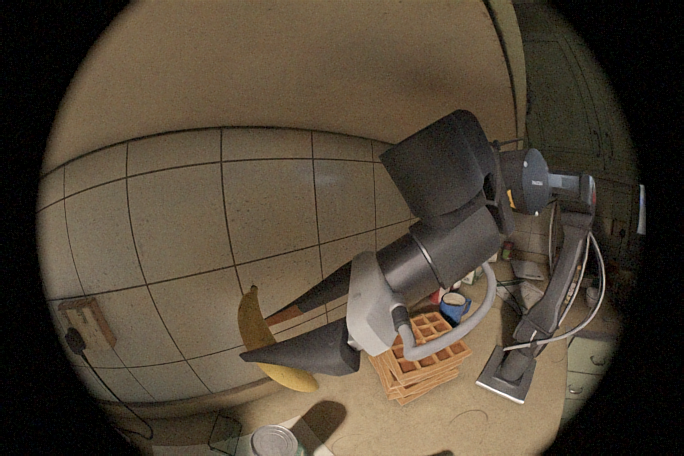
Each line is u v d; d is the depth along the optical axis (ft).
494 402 0.542
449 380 0.897
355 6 0.176
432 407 0.718
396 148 0.305
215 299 0.753
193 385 0.610
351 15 0.201
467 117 0.292
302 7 0.171
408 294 0.366
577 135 0.797
